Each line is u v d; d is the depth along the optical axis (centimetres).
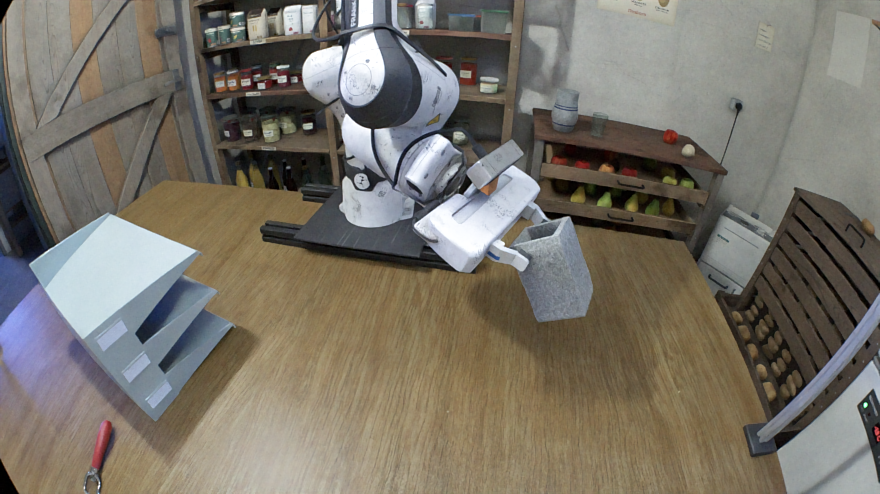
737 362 54.5
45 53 67.1
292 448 41.9
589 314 66.1
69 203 100.5
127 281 43.6
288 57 185.6
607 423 47.0
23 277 147.8
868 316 23.7
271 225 80.5
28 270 155.1
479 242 38.6
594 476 40.2
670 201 157.8
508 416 48.5
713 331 61.5
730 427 43.6
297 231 78.1
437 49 172.0
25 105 64.8
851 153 97.4
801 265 103.6
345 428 45.5
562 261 39.6
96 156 110.9
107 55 100.6
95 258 47.1
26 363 38.4
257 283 68.9
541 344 60.0
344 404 48.8
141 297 38.0
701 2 127.5
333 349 57.1
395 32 34.0
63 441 30.5
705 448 41.4
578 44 156.9
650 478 38.9
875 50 65.6
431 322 63.5
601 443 44.3
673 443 43.0
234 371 50.9
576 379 53.9
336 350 57.0
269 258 75.9
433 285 71.6
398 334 60.8
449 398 50.9
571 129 144.5
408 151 44.1
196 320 57.5
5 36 40.6
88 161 107.1
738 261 151.4
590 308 67.5
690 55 144.9
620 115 172.7
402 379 53.3
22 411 29.7
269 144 184.3
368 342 58.9
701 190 142.5
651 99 163.6
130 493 29.5
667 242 88.2
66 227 98.9
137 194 139.6
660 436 44.3
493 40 164.4
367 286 70.4
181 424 41.2
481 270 76.1
